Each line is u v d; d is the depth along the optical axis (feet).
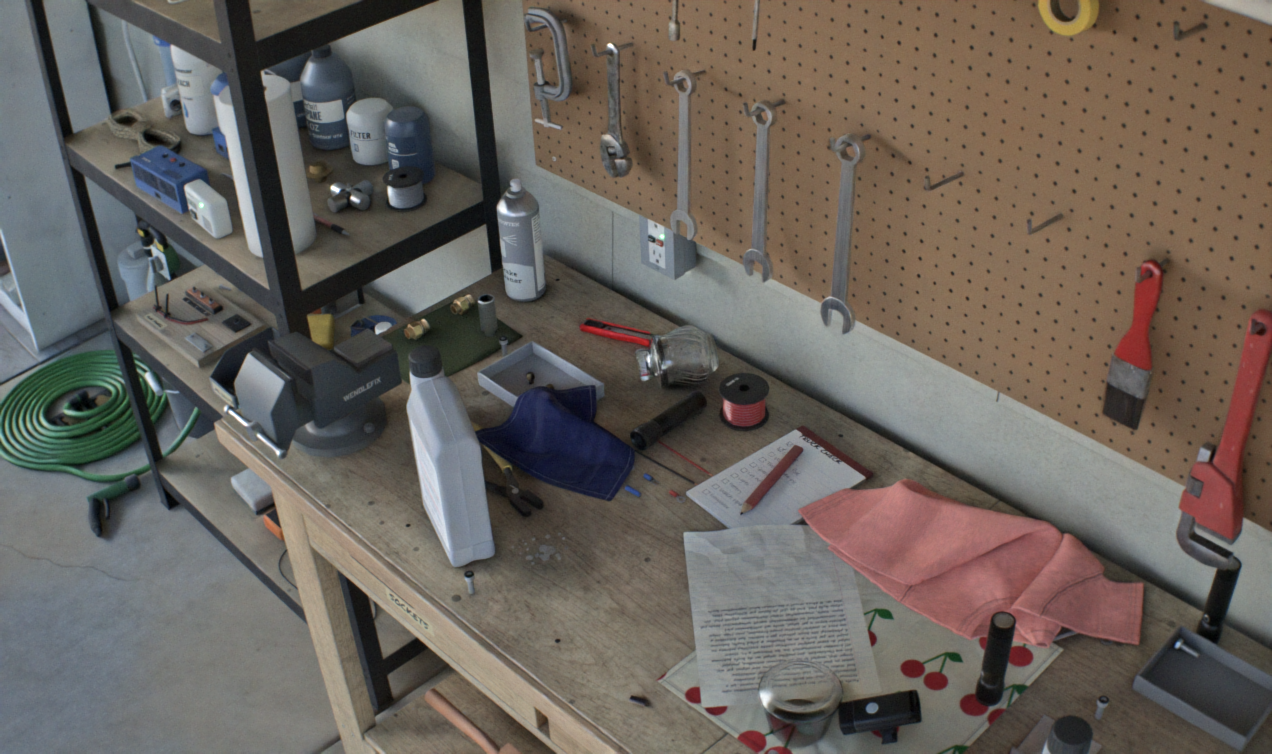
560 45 6.706
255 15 6.765
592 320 7.402
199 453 10.750
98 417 11.629
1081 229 5.156
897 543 5.961
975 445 6.368
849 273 6.189
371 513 6.319
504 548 6.113
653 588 5.890
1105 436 5.512
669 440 6.661
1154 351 5.147
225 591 10.085
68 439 11.976
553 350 7.270
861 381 6.748
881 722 5.079
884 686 5.399
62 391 12.051
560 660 5.584
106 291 9.757
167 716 9.120
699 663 5.538
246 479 10.273
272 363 6.389
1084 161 5.007
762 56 5.971
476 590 5.913
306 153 8.579
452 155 8.508
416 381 5.811
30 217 12.006
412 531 6.216
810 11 5.654
